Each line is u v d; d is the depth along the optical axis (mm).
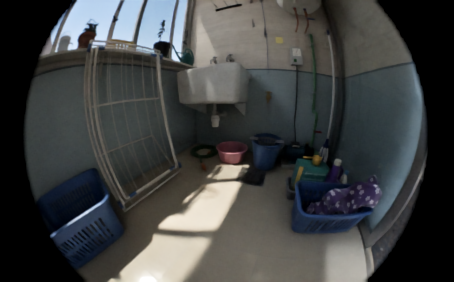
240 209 593
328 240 280
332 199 336
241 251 349
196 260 300
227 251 352
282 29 813
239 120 1289
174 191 712
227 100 828
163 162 1075
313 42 732
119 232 295
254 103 1173
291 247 324
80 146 358
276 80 1020
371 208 189
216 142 1484
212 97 864
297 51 807
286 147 985
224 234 439
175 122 1195
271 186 769
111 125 576
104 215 242
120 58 503
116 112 600
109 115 552
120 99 611
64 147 241
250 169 998
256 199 662
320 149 947
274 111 1115
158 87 759
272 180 834
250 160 1152
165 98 1018
